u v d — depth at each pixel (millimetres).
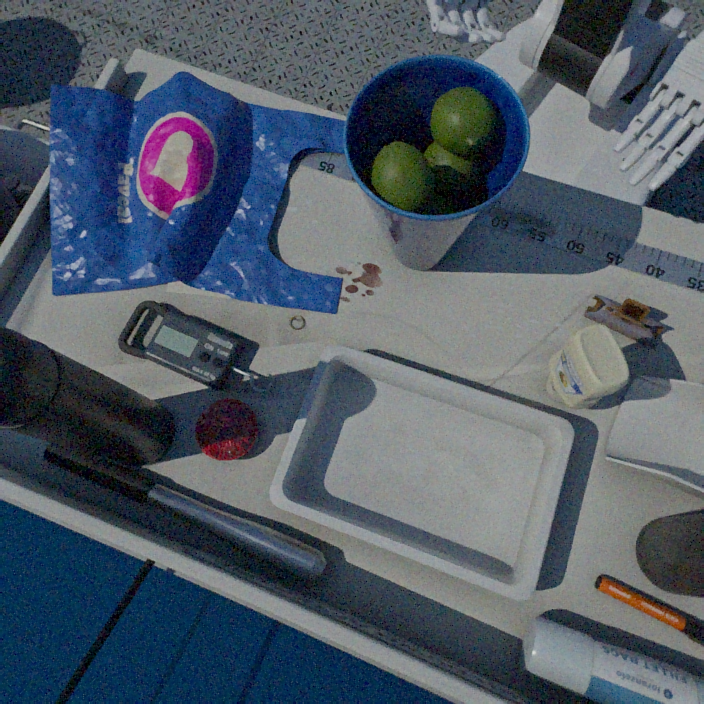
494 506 749
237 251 851
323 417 786
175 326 808
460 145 647
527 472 758
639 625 709
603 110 1557
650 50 1252
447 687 604
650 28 1153
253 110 926
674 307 809
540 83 1589
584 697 652
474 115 632
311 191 887
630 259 829
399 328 822
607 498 748
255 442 790
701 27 1960
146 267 850
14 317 856
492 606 722
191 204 823
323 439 783
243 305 843
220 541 759
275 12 2071
